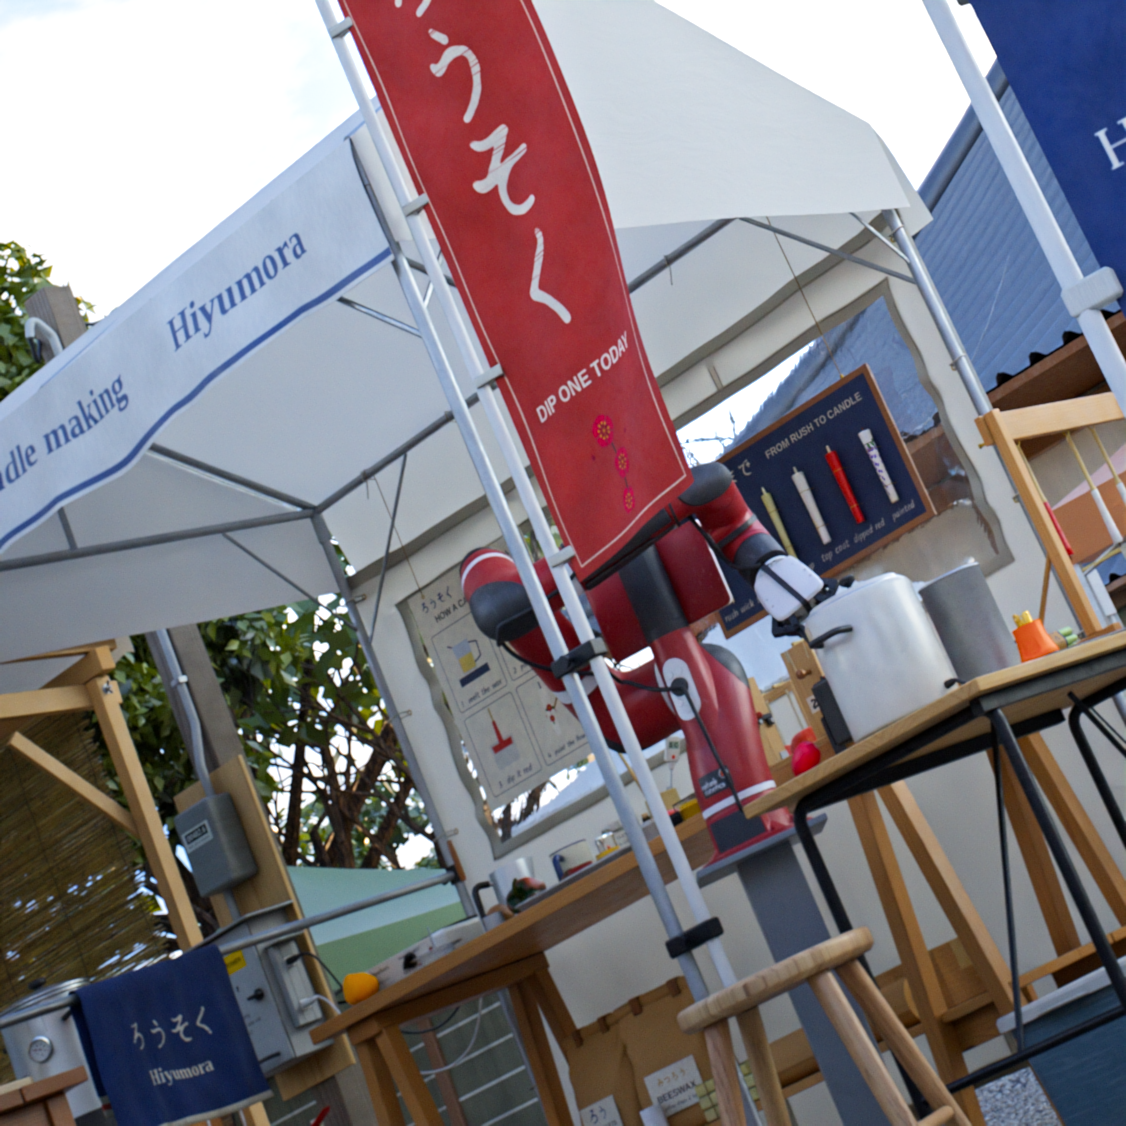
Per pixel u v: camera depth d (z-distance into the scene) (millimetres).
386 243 4666
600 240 4464
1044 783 5495
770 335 6116
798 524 6020
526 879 5799
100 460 5102
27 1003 6913
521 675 6498
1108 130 2740
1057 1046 4213
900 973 5442
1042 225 2731
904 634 4452
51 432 5175
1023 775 4238
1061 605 5662
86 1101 6849
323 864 39490
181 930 7133
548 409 4523
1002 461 5698
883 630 4446
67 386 5157
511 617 4843
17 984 7489
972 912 5071
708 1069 5700
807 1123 6067
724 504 4943
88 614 6268
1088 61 2758
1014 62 2780
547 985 6273
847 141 5842
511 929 5643
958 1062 5081
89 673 7341
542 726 6460
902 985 5234
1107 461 5073
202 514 6664
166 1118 5687
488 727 6558
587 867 5558
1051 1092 4473
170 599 6464
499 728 6538
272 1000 6494
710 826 4935
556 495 4501
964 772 5828
